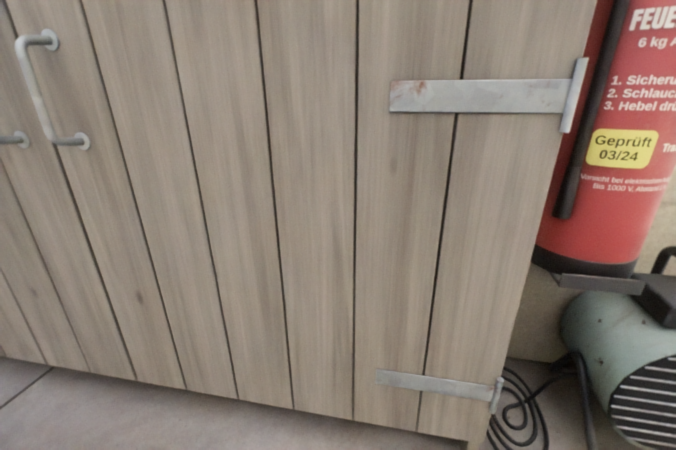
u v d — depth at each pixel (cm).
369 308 42.8
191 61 34.8
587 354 55.0
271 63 33.3
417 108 32.1
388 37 30.3
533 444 56.8
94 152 41.7
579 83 28.3
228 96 35.5
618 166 41.1
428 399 47.1
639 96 38.0
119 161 41.5
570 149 44.2
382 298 41.8
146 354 55.7
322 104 33.9
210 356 52.7
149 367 57.0
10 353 63.9
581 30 27.4
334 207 38.2
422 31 29.6
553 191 47.4
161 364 56.0
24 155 44.1
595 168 42.5
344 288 42.4
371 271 40.6
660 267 54.5
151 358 55.9
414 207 36.3
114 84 37.5
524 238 35.2
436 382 45.3
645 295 50.7
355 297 42.7
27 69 34.6
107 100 38.7
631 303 53.4
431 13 29.0
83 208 45.7
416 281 39.9
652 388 46.8
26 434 59.0
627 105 38.7
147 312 51.5
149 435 58.7
